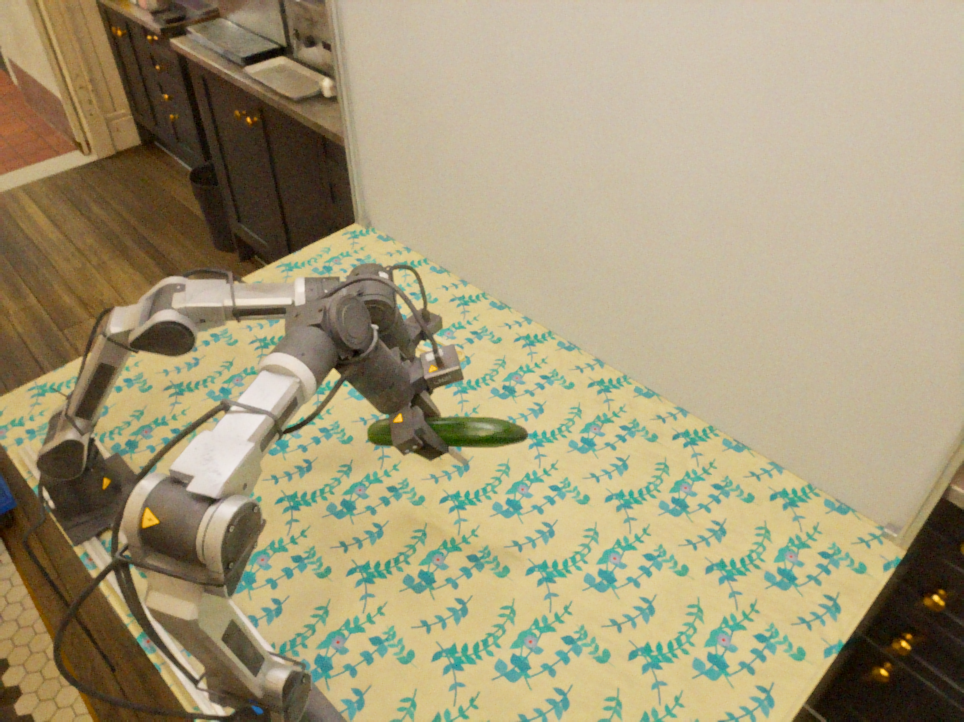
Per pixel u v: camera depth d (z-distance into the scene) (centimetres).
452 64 131.5
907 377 98.3
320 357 72.9
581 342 143.1
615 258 126.1
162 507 60.2
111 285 302.1
